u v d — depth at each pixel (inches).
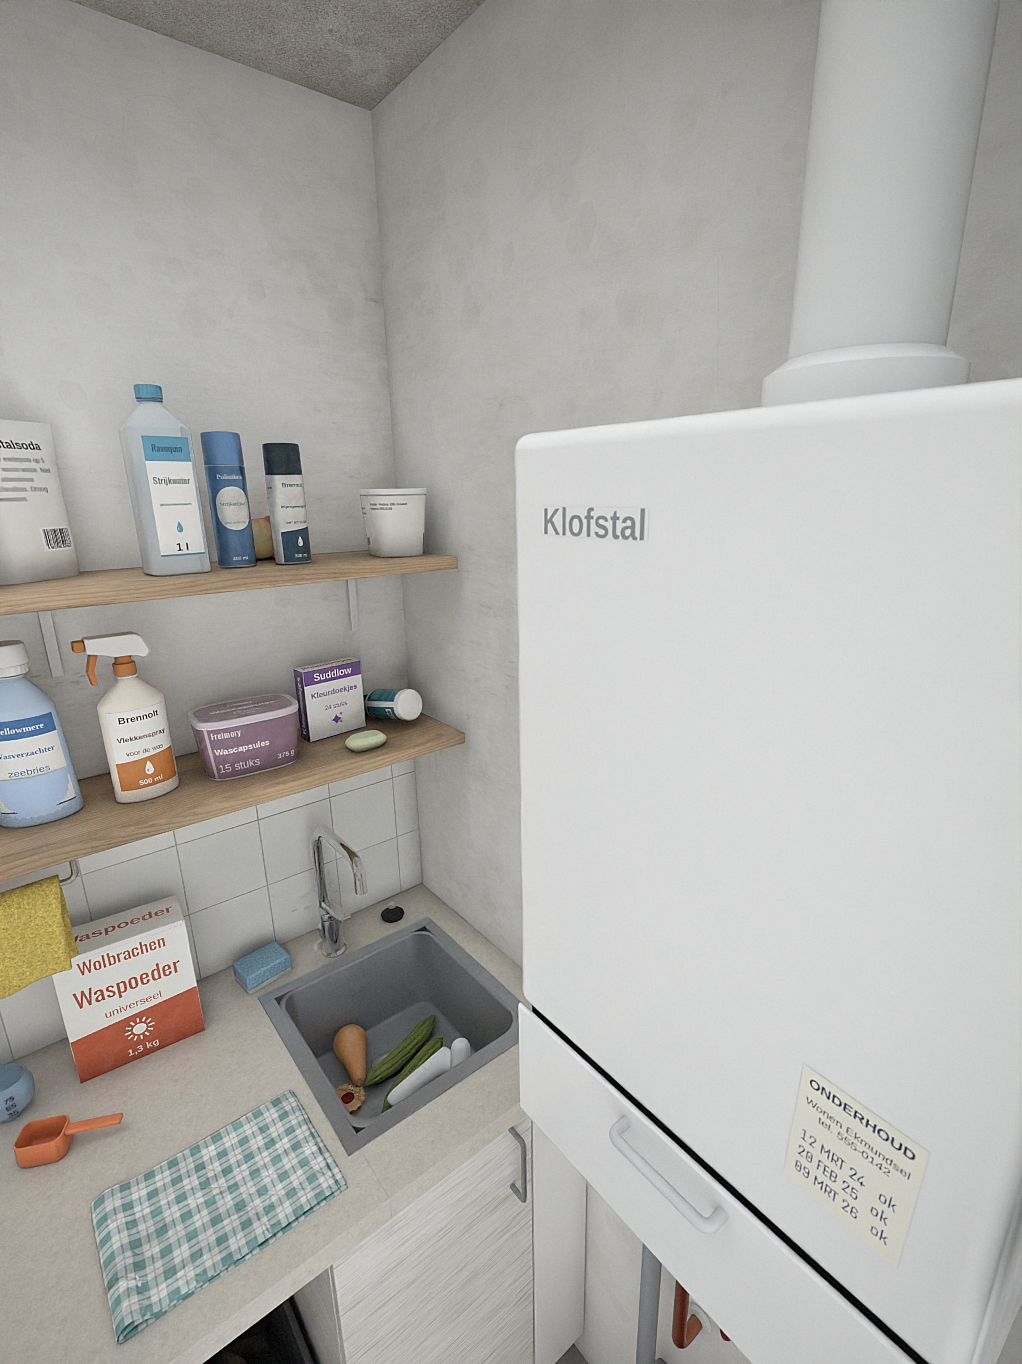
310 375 46.66
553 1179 46.90
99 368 39.00
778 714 15.44
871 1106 15.51
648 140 29.39
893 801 13.74
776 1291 18.97
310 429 47.47
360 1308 37.16
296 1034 45.49
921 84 14.89
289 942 54.91
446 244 41.82
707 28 26.41
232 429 44.23
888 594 13.04
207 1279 31.26
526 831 24.59
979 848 12.63
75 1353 28.82
